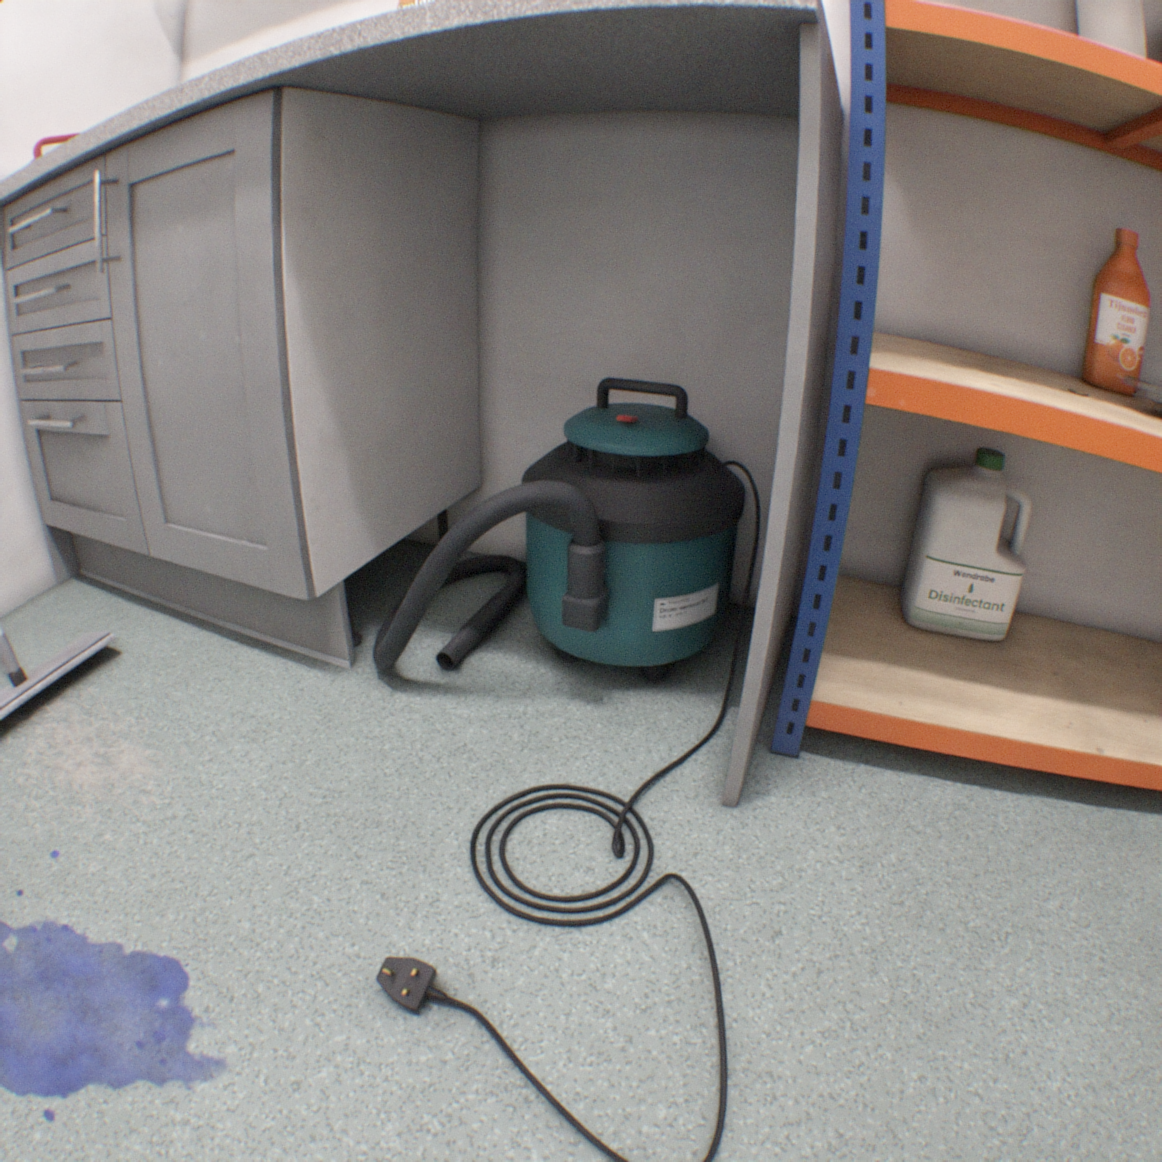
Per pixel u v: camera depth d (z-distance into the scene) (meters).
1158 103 0.496
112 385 0.975
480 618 1.180
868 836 0.803
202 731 0.941
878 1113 0.478
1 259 0.984
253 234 0.758
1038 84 0.617
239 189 0.736
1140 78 0.422
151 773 0.849
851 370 0.704
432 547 1.512
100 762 0.853
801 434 0.684
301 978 0.609
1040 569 1.068
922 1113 0.469
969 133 0.819
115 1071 0.459
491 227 1.177
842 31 0.815
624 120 1.011
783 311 1.067
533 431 1.326
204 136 0.718
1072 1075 0.461
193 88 0.648
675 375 1.182
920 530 1.026
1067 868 0.713
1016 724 0.829
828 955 0.651
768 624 0.736
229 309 0.830
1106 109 0.605
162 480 1.024
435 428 1.214
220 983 0.584
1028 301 0.900
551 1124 0.492
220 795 0.831
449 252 1.122
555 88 0.832
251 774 0.873
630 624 0.994
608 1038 0.576
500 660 1.143
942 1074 0.502
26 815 0.733
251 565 1.003
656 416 1.011
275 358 0.825
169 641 1.148
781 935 0.680
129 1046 0.490
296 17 1.083
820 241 0.621
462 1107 0.502
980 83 0.698
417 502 1.209
